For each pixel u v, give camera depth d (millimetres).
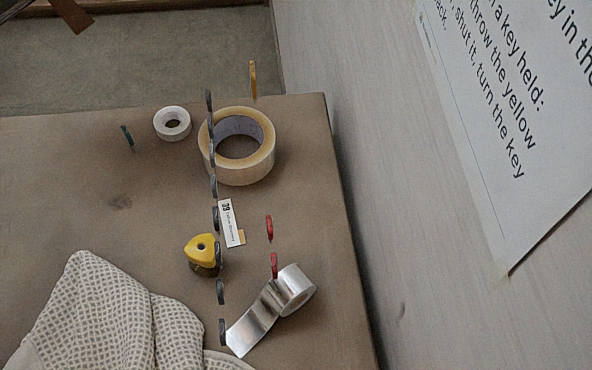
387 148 619
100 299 692
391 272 659
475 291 409
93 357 654
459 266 436
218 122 818
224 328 611
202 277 746
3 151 843
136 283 713
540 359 325
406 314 611
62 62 2116
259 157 787
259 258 761
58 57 2128
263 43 2185
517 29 307
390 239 647
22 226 781
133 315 671
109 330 677
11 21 2216
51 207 796
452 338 470
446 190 447
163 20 2238
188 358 653
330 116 1001
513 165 327
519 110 313
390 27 562
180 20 2240
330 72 954
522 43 303
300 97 905
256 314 707
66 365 656
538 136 296
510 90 321
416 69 492
